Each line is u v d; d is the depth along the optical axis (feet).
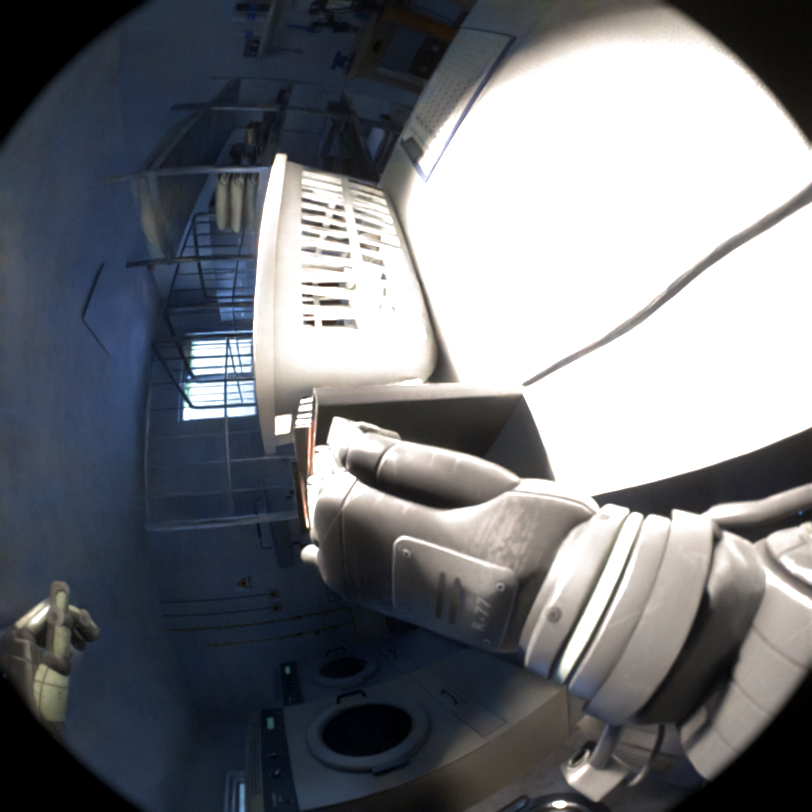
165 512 8.056
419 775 2.054
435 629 0.289
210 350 13.801
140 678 3.647
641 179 0.493
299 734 3.049
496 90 0.826
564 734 2.891
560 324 0.846
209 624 7.246
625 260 0.611
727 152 0.248
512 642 0.231
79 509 3.940
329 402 0.737
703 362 0.472
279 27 2.747
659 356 0.580
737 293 0.363
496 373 1.159
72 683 1.453
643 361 0.624
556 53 0.508
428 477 0.307
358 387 0.809
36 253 2.230
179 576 7.467
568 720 3.047
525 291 0.962
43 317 2.884
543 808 1.185
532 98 0.697
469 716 3.286
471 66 0.898
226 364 2.886
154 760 1.931
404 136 1.625
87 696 1.592
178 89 3.276
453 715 3.409
